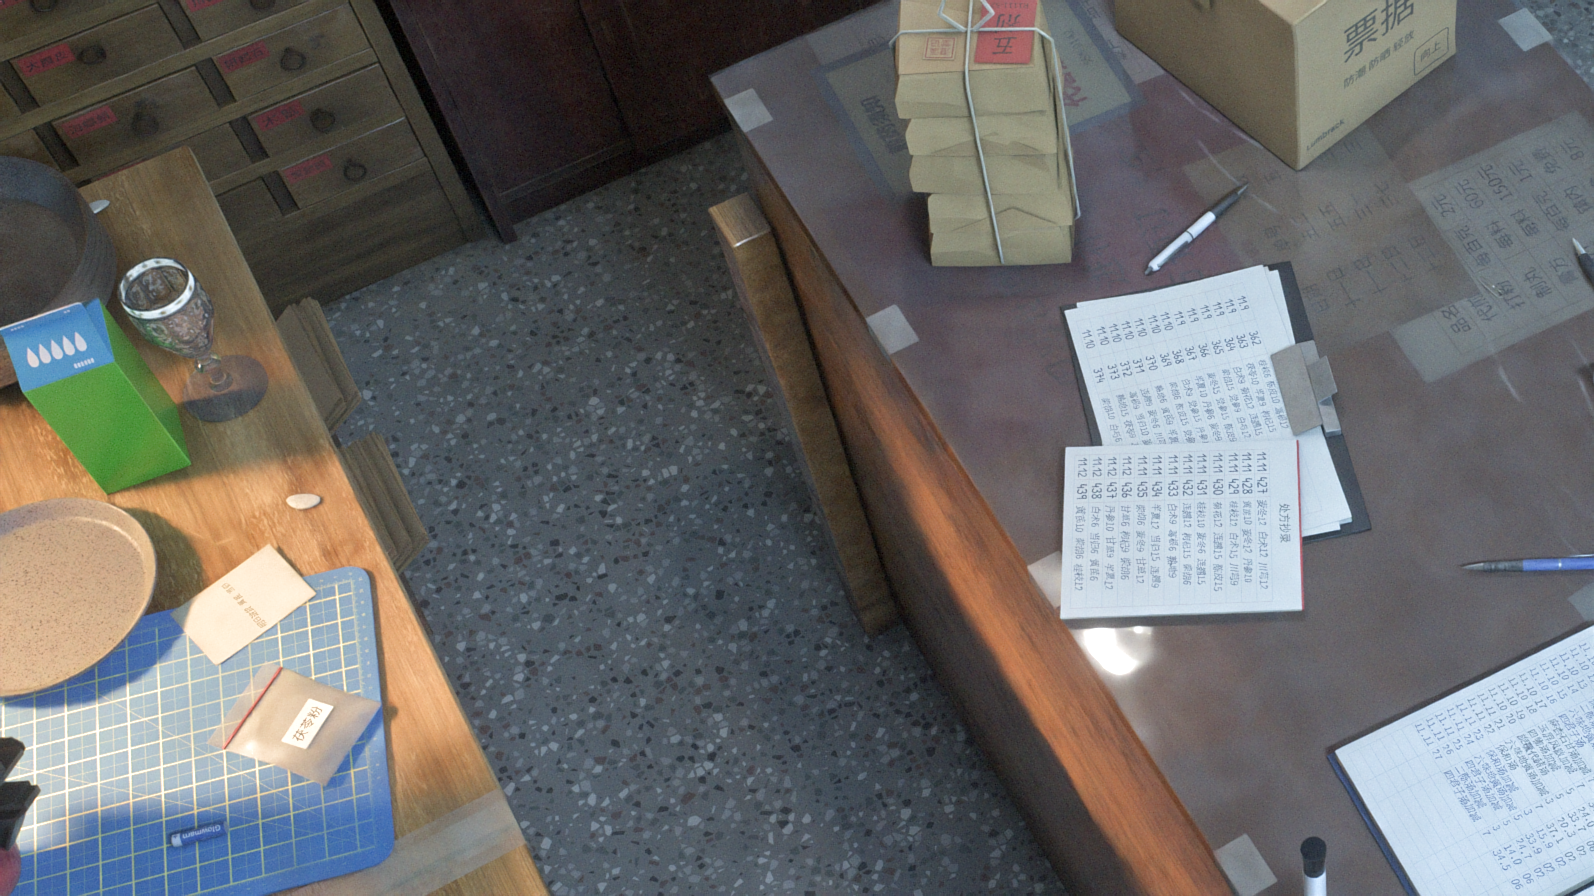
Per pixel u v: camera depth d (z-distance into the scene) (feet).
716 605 10.205
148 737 6.665
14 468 7.162
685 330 10.998
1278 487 6.742
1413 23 7.377
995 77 6.535
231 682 6.762
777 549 10.361
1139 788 6.768
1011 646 7.673
